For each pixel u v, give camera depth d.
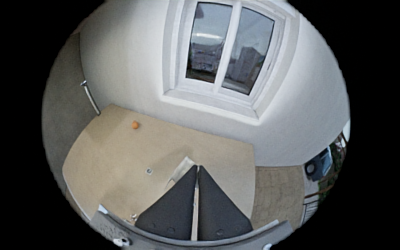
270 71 0.424
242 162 0.579
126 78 0.585
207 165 0.548
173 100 0.669
